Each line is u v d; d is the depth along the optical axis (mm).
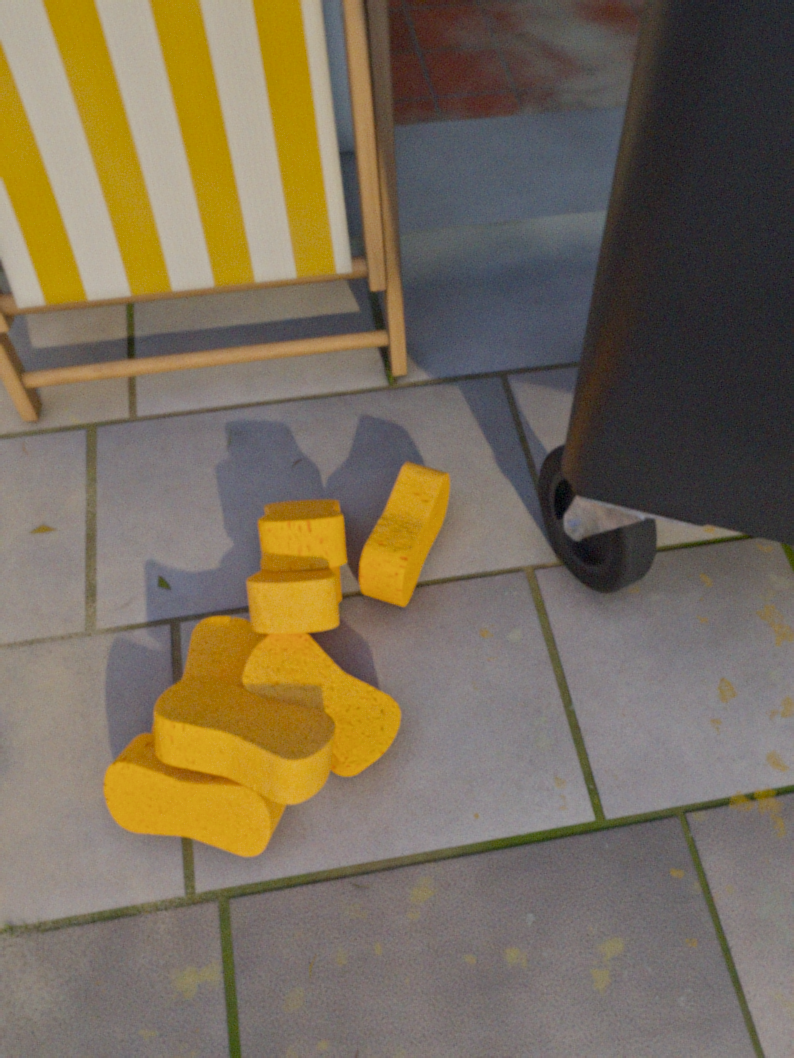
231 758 715
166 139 837
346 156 1316
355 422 1059
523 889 794
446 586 949
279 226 908
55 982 746
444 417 1066
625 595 949
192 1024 733
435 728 868
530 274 1198
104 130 823
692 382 545
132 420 1058
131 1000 740
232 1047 729
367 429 1054
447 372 1103
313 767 706
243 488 1006
